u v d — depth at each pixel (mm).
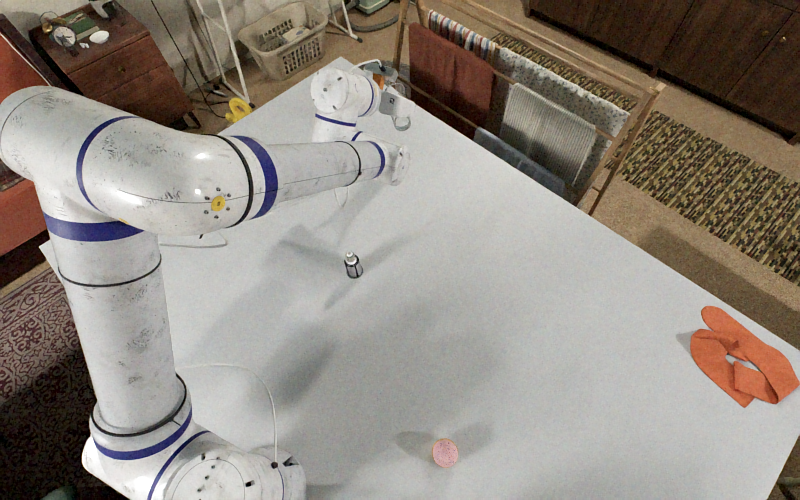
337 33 2961
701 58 2313
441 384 1030
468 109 1694
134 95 2117
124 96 2087
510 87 1618
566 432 965
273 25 2720
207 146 439
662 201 2124
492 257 1203
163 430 693
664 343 1059
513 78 1578
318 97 910
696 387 1003
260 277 1201
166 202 402
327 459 957
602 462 931
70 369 1807
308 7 2725
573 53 1318
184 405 738
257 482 705
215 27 2574
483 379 1032
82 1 2044
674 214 2087
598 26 2616
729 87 2304
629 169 2236
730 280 1897
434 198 1317
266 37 2731
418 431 979
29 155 432
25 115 432
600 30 2623
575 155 1459
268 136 1484
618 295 1129
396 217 1287
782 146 2279
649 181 2191
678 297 1119
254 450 933
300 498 890
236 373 1064
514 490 911
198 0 2290
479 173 1361
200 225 438
